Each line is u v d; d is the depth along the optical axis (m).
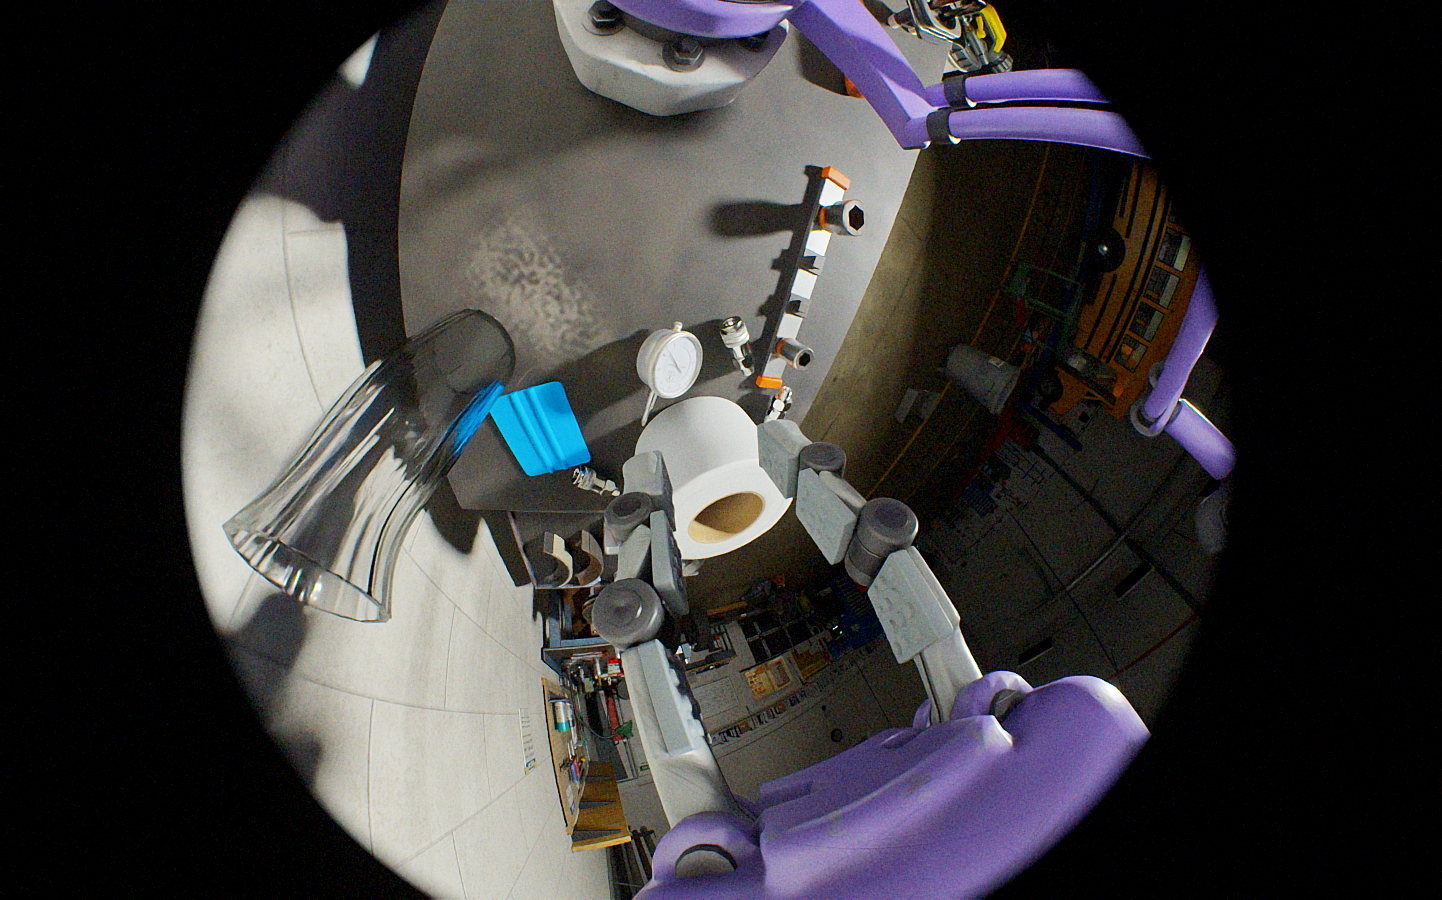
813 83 0.096
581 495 0.308
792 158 0.145
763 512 0.263
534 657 0.846
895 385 2.010
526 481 0.266
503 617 0.592
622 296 0.189
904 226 1.077
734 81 0.075
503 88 0.054
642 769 2.598
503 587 0.643
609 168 0.123
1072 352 2.986
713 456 0.206
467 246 0.117
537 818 0.246
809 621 6.180
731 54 0.060
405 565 0.215
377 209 0.088
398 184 0.096
